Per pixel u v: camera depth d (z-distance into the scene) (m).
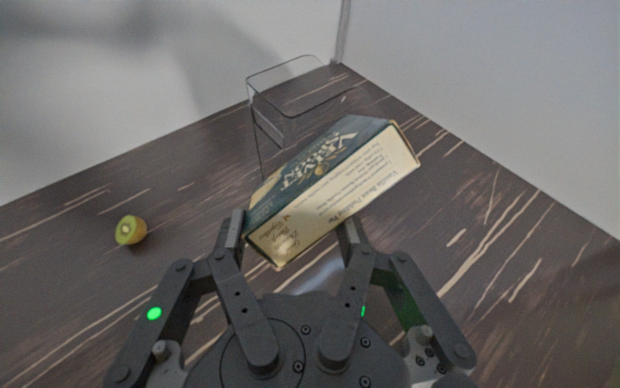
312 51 0.806
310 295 0.124
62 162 0.559
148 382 0.098
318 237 0.162
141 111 0.595
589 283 0.488
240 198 0.568
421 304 0.119
